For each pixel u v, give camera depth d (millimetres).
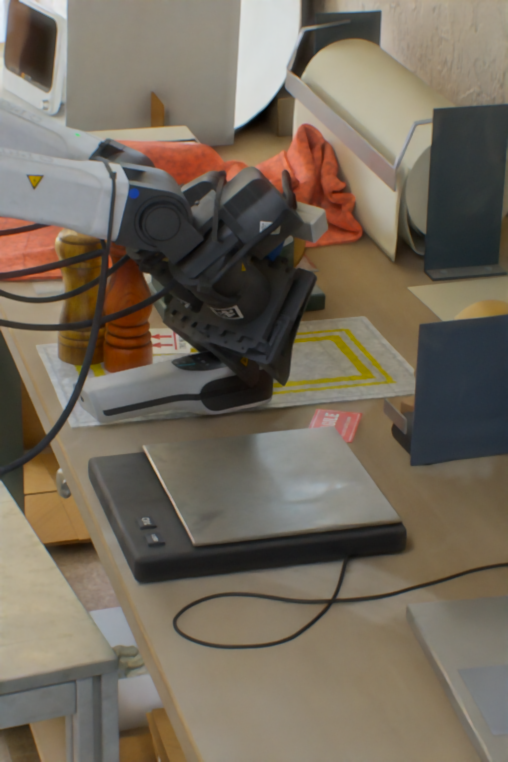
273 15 3722
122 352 2267
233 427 2167
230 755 1614
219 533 1871
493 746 1603
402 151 2527
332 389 2257
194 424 2172
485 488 2048
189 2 3442
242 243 1844
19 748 3192
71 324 1860
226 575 1877
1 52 4143
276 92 3619
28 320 2427
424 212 2580
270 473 1985
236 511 1911
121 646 3122
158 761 2632
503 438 2108
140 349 2271
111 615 3122
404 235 2625
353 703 1686
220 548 1862
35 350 2346
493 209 2586
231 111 3572
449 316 2463
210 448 2033
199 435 2148
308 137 2816
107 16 3416
